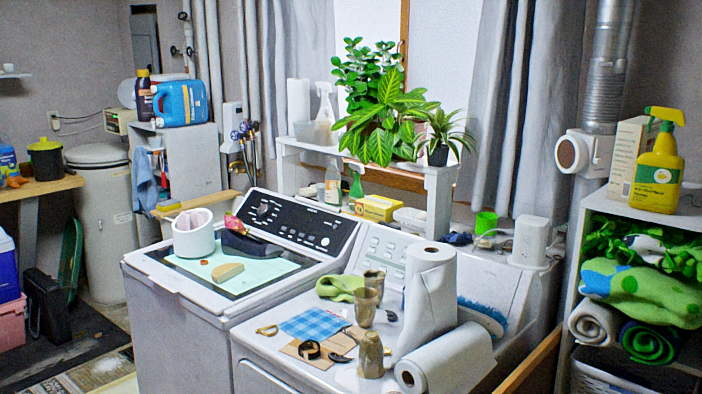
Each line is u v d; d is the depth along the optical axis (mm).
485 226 2031
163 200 3219
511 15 1963
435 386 1357
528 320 1686
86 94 3636
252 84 2956
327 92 2534
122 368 2979
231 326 1706
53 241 3672
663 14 1691
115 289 3645
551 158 1930
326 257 2091
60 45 3454
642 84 1774
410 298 1538
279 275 1936
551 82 1842
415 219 2247
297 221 2272
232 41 3133
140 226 3371
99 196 3435
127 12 3584
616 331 1517
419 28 2340
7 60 3251
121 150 3474
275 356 1538
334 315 1737
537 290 1692
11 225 3455
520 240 1904
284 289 1854
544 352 1609
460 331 1480
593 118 1744
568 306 1655
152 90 2875
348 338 1613
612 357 1852
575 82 1870
